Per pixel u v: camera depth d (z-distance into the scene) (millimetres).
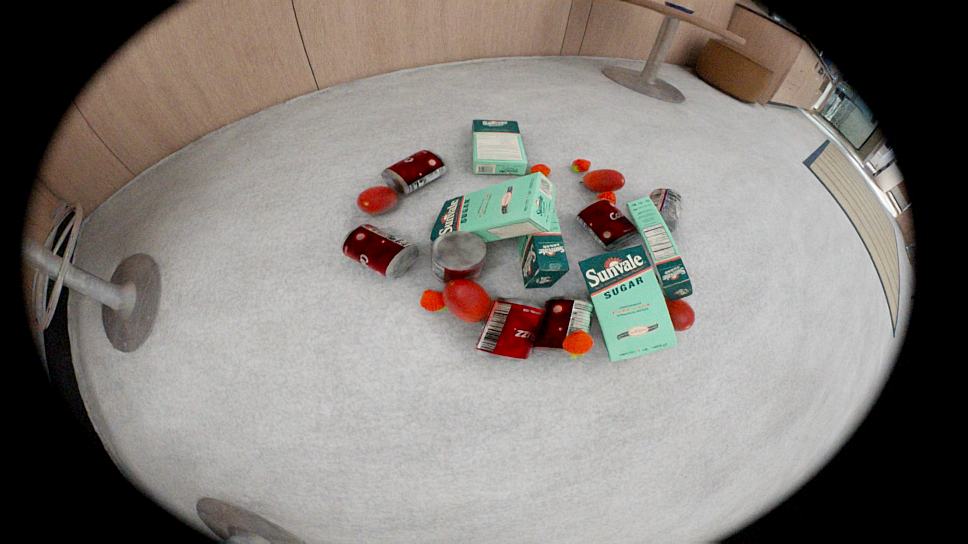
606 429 356
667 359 407
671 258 360
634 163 611
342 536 229
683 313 378
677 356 409
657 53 688
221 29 339
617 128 678
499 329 367
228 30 358
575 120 682
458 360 411
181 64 372
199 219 521
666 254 367
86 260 458
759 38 599
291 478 293
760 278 478
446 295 398
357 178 566
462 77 790
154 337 387
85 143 319
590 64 928
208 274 460
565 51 925
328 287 458
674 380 389
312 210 528
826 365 357
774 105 1143
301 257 482
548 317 392
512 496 300
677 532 195
